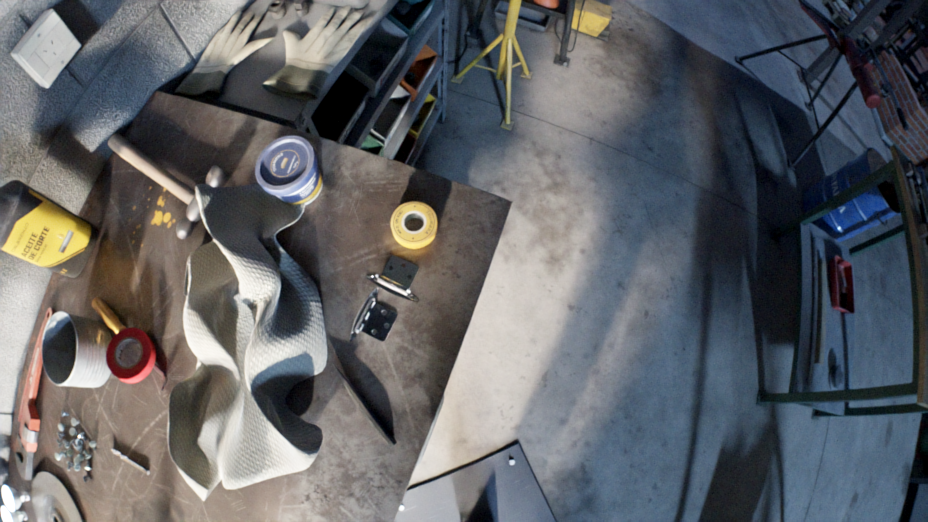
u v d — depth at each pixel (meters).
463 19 1.808
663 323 1.322
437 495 1.071
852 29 1.382
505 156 1.520
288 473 0.347
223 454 0.303
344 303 0.418
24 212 0.265
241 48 0.588
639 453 1.152
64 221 0.340
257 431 0.353
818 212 1.189
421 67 1.201
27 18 0.209
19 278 0.320
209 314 0.336
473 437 1.157
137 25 0.417
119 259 0.410
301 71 0.568
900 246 1.587
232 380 0.336
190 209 0.414
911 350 1.313
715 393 1.233
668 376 1.253
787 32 2.253
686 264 1.411
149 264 0.413
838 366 1.039
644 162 1.564
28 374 0.314
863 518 0.949
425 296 0.427
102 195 0.441
